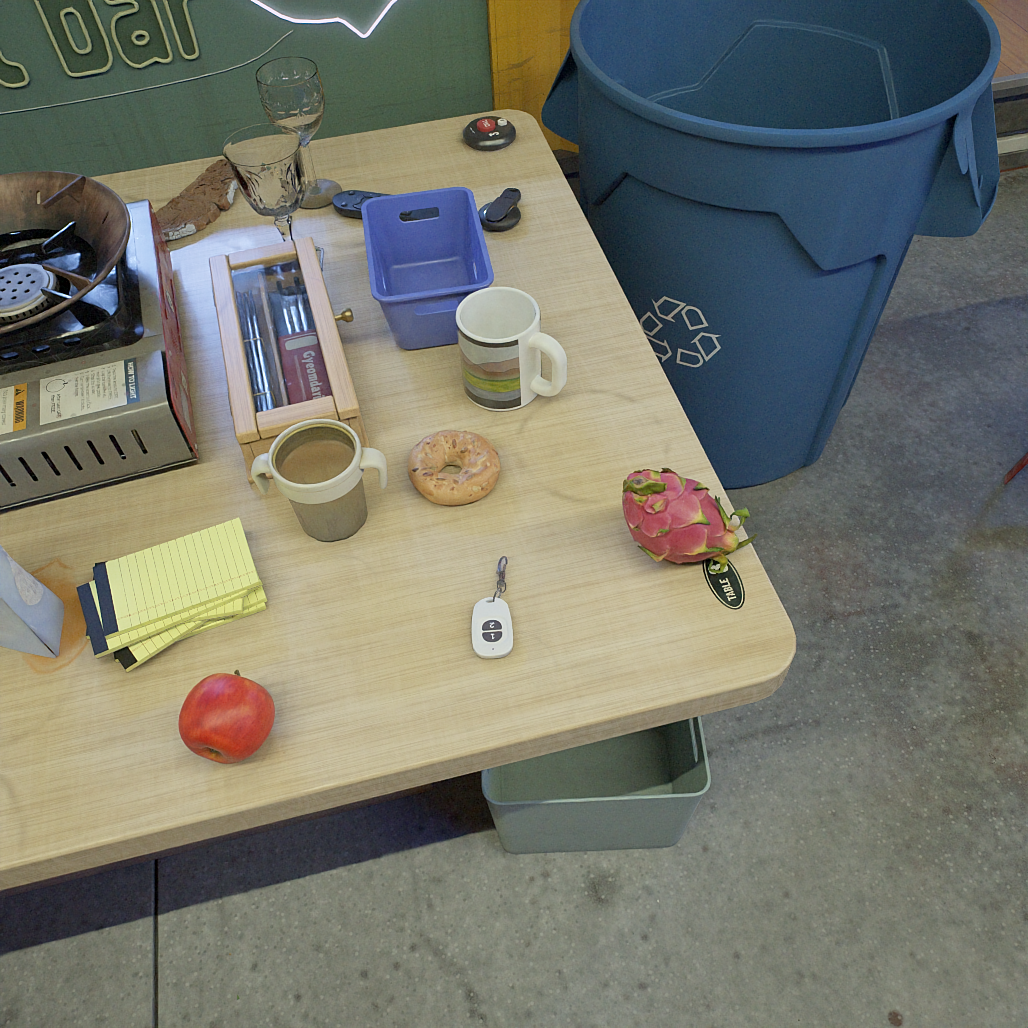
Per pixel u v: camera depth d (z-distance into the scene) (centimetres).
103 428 81.7
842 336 152.6
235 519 81.0
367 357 98.2
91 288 84.4
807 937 130.2
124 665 74.1
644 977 127.9
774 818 140.8
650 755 147.6
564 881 136.3
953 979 126.2
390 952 131.2
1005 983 125.6
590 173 144.1
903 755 146.1
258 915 135.1
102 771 70.3
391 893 136.2
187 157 191.3
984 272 219.1
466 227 104.1
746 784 144.3
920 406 192.9
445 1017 125.8
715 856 137.6
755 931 131.0
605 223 149.1
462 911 134.3
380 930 133.1
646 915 132.9
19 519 86.2
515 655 75.1
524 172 118.9
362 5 176.6
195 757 70.7
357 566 81.3
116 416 81.6
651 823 127.8
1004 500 176.7
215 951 132.3
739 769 145.8
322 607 78.8
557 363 86.5
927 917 131.2
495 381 88.9
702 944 130.2
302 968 130.4
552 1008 126.0
